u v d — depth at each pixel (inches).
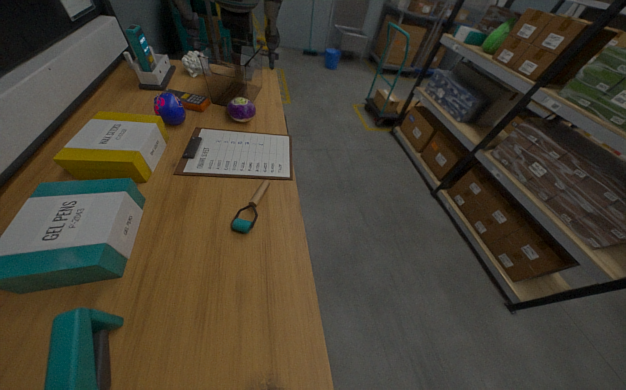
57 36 22.95
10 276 12.10
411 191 79.93
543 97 47.34
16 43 18.98
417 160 86.97
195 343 13.90
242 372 13.40
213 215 20.05
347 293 51.97
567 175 45.74
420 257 62.17
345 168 81.72
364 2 144.15
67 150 18.30
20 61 20.81
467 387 44.11
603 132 39.32
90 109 26.37
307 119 99.32
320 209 66.97
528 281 57.85
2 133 16.69
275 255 18.62
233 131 28.29
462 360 47.10
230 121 29.83
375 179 80.70
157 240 17.67
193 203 20.49
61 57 22.09
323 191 72.09
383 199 74.66
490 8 65.43
